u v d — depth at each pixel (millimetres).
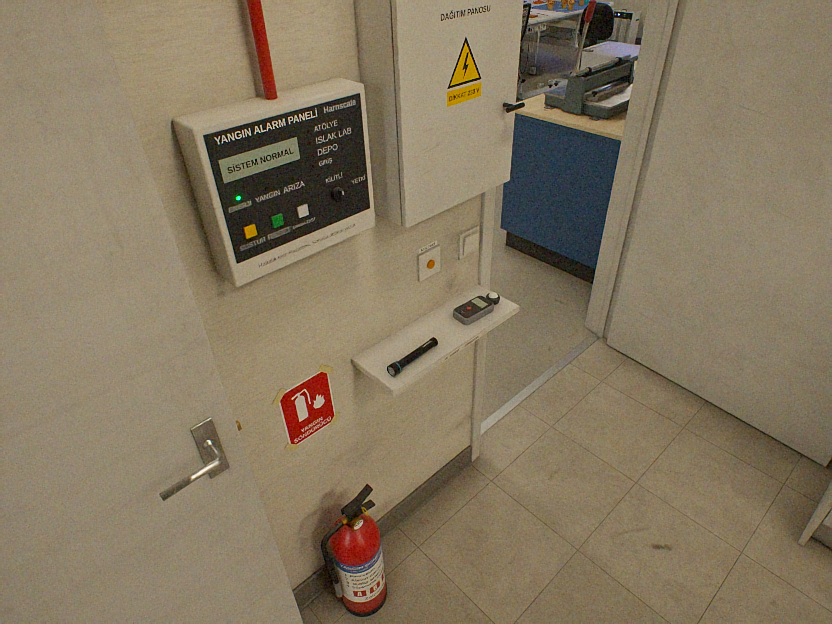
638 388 2551
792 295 1999
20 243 697
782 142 1825
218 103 929
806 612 1741
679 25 1963
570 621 1739
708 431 2336
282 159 965
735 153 1952
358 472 1716
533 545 1947
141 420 933
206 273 1050
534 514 2044
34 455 829
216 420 1048
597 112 2891
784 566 1862
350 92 1006
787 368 2123
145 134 870
